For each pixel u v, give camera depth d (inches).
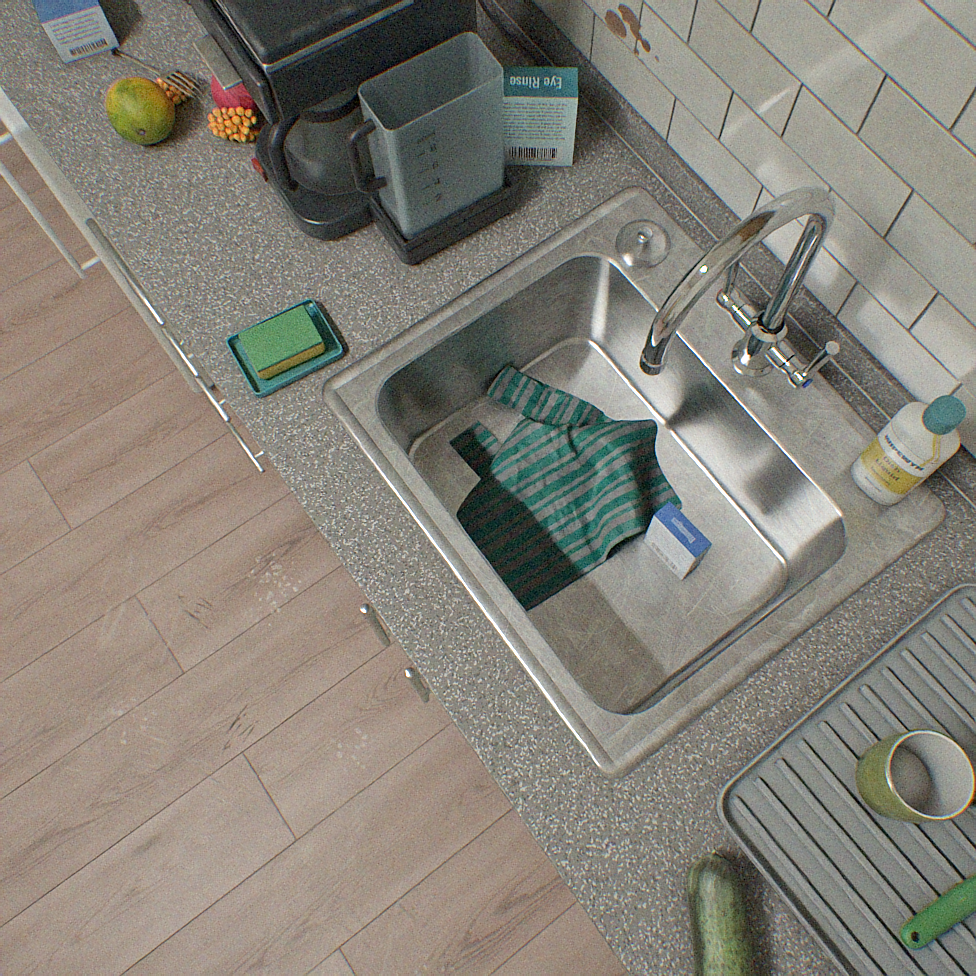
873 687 40.56
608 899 37.91
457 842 72.32
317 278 47.40
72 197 58.77
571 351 54.04
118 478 82.12
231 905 70.91
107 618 78.05
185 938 70.20
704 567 49.79
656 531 47.60
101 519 80.88
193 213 48.63
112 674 76.54
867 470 42.17
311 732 75.01
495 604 41.76
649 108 47.20
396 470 43.88
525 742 39.90
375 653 77.09
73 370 85.55
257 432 44.61
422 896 71.08
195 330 46.40
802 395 45.19
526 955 69.80
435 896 71.08
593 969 69.52
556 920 70.57
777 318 41.62
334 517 43.21
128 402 84.52
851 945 36.99
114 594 78.71
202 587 78.91
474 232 48.33
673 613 48.97
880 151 36.22
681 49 42.54
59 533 80.47
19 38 52.23
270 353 44.49
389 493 43.60
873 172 37.12
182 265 47.61
